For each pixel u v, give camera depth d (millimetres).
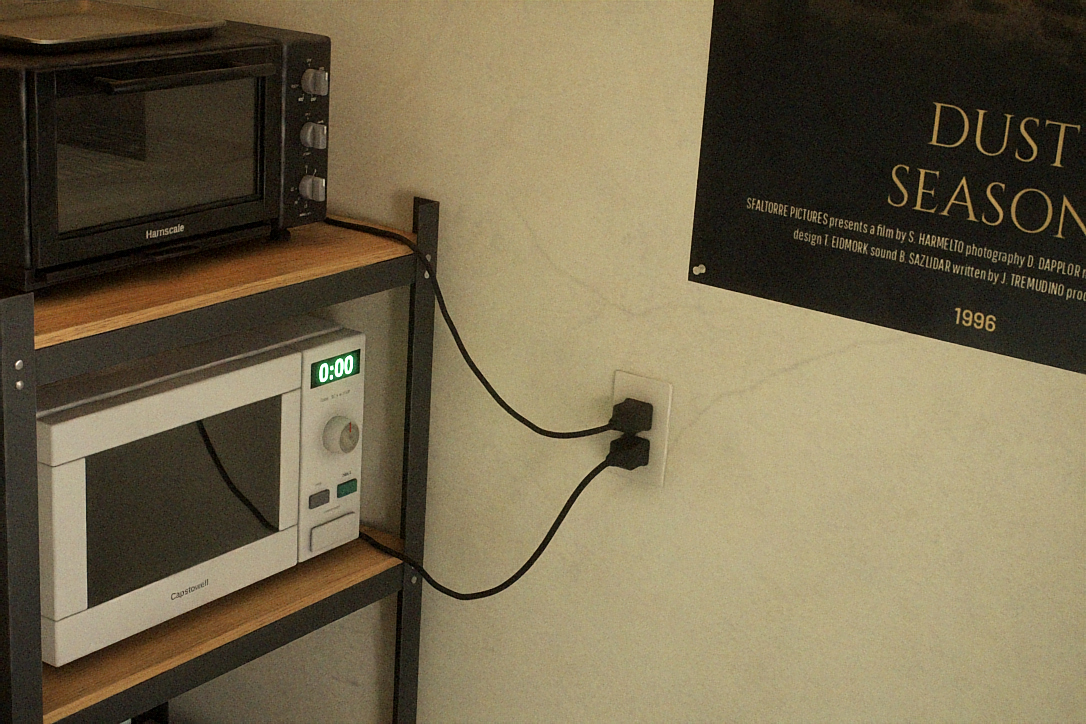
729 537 1904
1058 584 1703
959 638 1775
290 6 2099
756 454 1863
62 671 1774
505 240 1991
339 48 2070
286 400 1934
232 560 1921
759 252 1811
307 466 1987
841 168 1739
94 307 1676
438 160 2022
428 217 1990
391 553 2082
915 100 1680
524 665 2106
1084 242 1617
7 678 1647
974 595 1756
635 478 1952
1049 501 1691
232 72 1736
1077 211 1615
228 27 1923
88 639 1774
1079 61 1584
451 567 2139
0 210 1657
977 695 1777
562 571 2044
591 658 2046
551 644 2075
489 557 2102
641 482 1954
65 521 1715
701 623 1949
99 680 1761
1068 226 1622
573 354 1970
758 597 1900
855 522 1814
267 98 1848
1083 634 1700
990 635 1755
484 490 2084
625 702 2031
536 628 2083
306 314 2187
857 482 1803
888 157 1708
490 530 2091
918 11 1659
